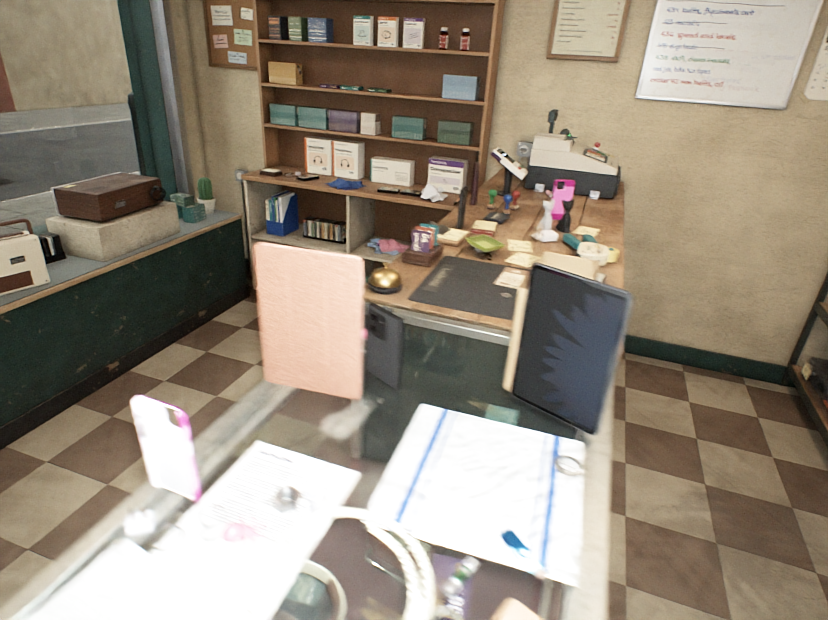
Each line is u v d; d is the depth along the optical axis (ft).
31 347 6.904
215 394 8.063
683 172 8.432
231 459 6.832
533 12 8.264
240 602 1.846
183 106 10.643
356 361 2.828
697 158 8.289
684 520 6.331
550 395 2.867
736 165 8.148
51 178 19.157
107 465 6.624
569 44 8.253
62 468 6.540
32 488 6.233
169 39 9.607
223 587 1.893
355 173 10.014
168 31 9.553
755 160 8.038
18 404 6.892
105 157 22.870
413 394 4.395
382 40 8.884
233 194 11.607
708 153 8.211
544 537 2.164
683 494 6.714
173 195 9.672
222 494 2.278
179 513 6.016
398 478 2.416
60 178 19.229
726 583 5.590
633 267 9.287
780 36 7.336
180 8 10.102
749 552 5.966
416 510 2.253
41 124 29.704
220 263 10.147
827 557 5.967
